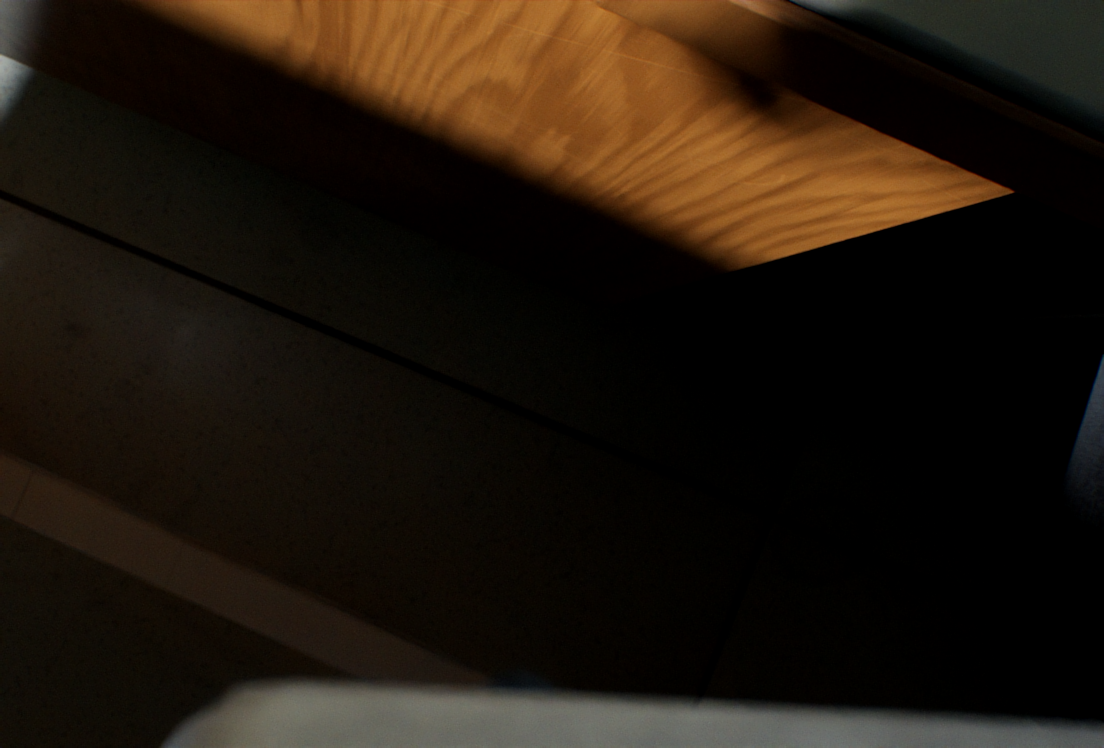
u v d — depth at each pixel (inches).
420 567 37.87
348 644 29.76
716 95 14.10
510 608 38.09
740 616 38.64
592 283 30.92
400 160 25.40
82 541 29.28
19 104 36.94
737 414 38.62
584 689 38.27
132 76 28.54
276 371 37.53
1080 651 20.96
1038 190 9.22
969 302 39.18
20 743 36.98
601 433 38.30
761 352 36.73
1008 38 8.25
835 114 13.19
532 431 38.13
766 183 16.64
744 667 38.65
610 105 16.06
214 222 37.39
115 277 37.16
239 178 37.44
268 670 37.53
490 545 38.04
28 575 36.99
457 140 21.55
